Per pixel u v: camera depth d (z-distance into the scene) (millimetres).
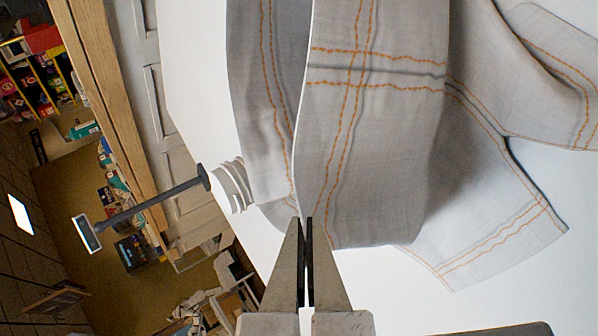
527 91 135
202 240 3569
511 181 176
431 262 257
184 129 855
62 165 6516
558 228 162
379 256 332
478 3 143
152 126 1288
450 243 238
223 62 454
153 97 1128
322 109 112
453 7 157
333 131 119
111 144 1184
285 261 110
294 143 112
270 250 657
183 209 2352
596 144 125
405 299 325
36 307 3147
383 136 131
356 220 143
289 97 151
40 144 6799
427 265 260
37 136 6845
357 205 141
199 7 443
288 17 158
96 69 857
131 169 1471
